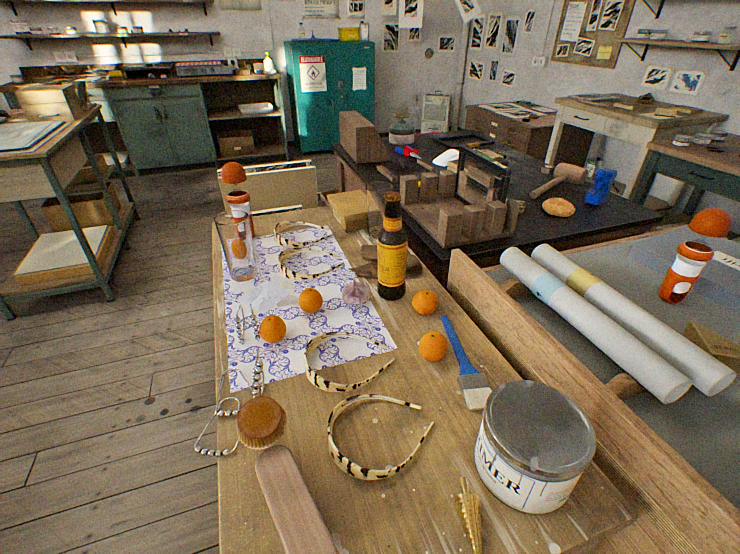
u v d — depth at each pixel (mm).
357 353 695
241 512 475
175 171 4098
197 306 2230
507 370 663
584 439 447
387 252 754
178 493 1363
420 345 667
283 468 476
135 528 1274
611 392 539
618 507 479
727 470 518
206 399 1693
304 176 1669
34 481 1399
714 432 564
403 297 833
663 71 2814
